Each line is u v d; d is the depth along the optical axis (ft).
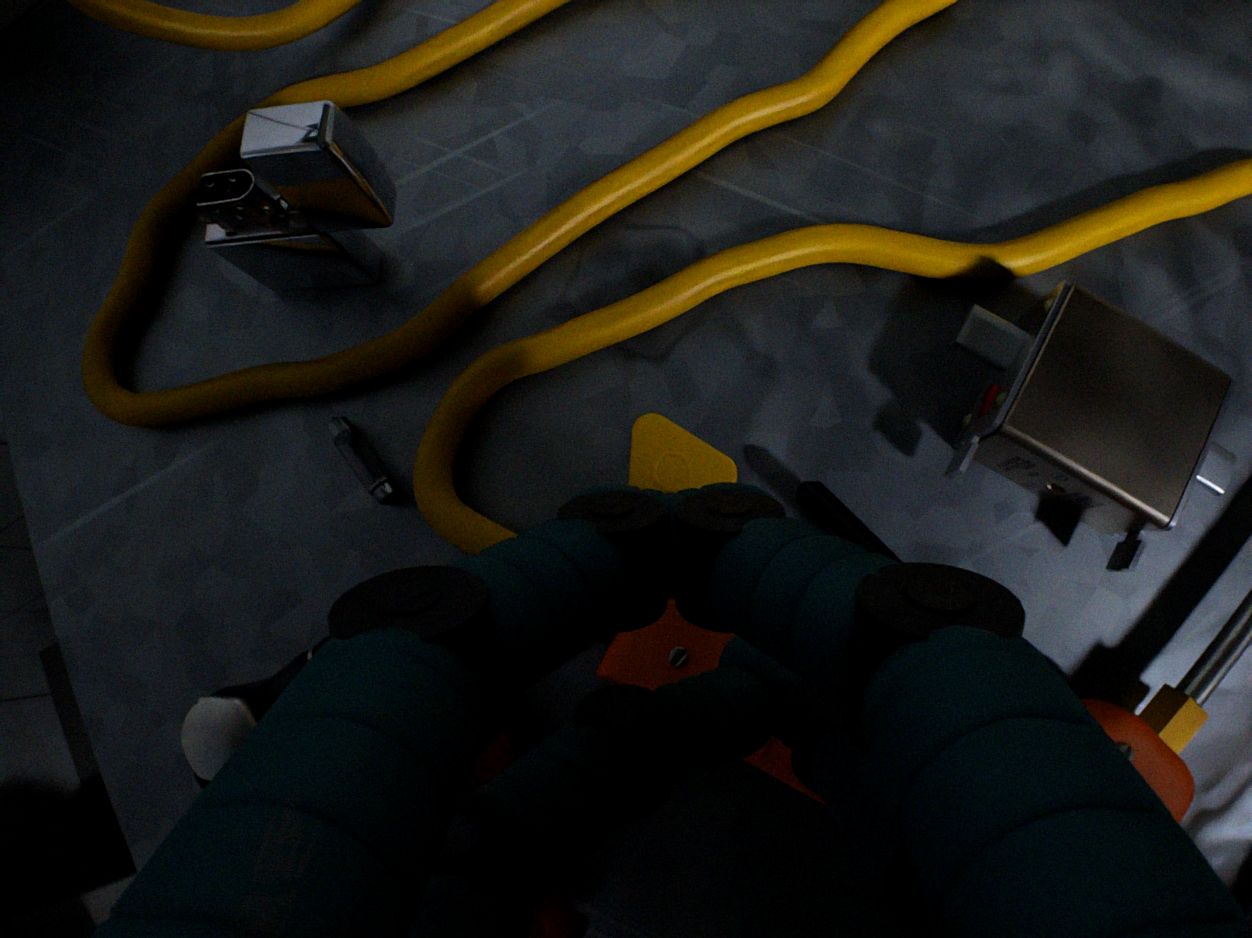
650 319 0.630
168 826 0.641
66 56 0.797
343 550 0.660
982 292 0.630
